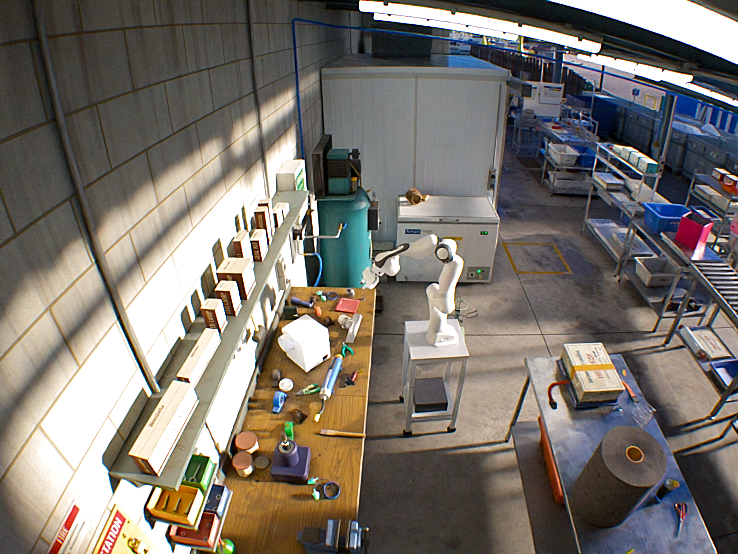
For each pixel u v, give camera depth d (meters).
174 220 1.488
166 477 1.026
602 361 2.238
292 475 1.817
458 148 4.665
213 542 1.312
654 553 1.341
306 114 3.778
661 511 1.506
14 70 0.683
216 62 1.758
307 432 2.104
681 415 2.891
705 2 0.397
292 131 3.277
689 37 0.457
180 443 1.132
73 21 0.838
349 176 3.539
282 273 2.913
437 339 2.677
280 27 2.744
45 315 0.835
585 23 1.771
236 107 2.054
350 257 3.884
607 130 10.656
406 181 4.931
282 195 2.803
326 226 3.770
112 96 1.054
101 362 1.046
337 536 1.459
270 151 2.703
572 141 7.072
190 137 1.578
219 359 1.456
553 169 8.396
